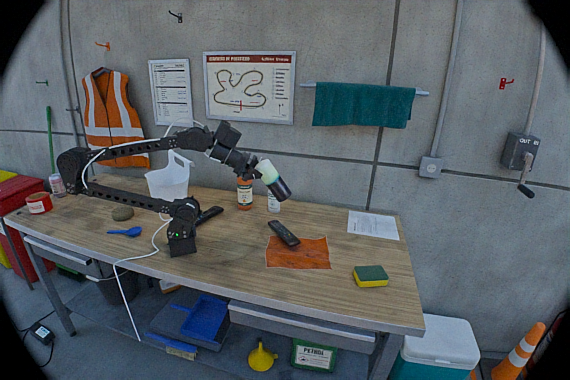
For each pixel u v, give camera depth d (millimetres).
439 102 1026
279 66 1128
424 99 1037
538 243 1116
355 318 701
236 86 1209
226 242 998
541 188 1029
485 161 1059
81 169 764
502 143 1014
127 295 1458
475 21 880
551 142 952
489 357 1386
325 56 1073
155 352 1409
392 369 1295
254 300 772
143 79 1321
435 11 907
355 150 1188
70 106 1506
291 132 1232
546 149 968
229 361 1197
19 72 1543
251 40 1120
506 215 1115
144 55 1269
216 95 1250
